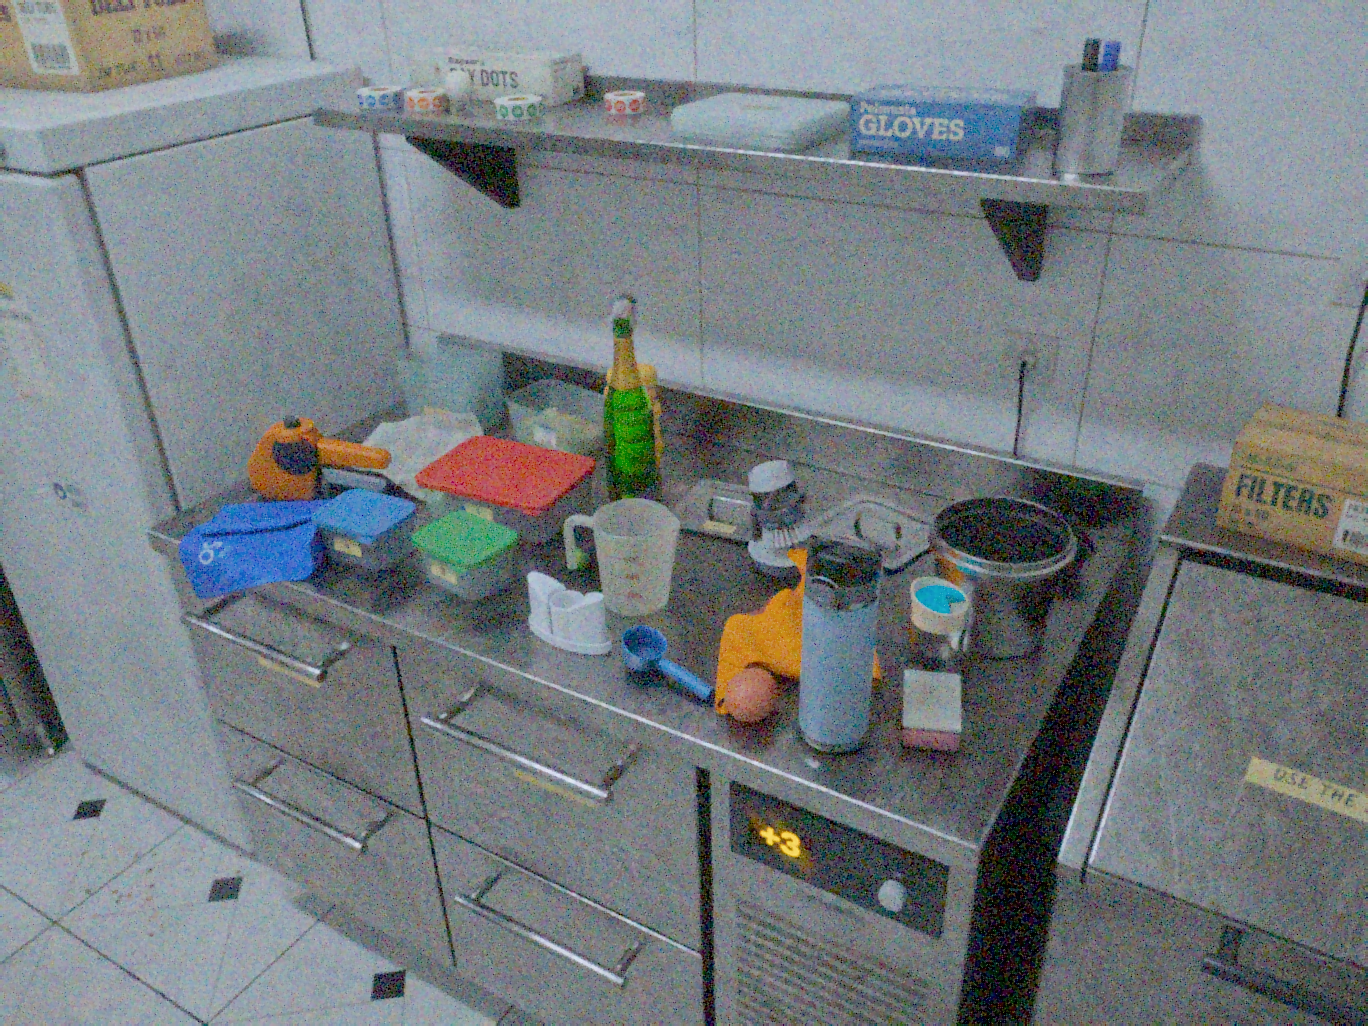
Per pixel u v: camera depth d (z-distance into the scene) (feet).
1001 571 4.376
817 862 4.278
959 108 4.428
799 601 4.807
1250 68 4.421
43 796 8.227
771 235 5.855
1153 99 4.648
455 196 6.874
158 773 7.696
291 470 5.906
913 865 4.015
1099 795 4.173
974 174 4.285
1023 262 4.937
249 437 6.652
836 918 4.389
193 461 6.357
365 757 5.705
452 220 6.973
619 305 5.349
